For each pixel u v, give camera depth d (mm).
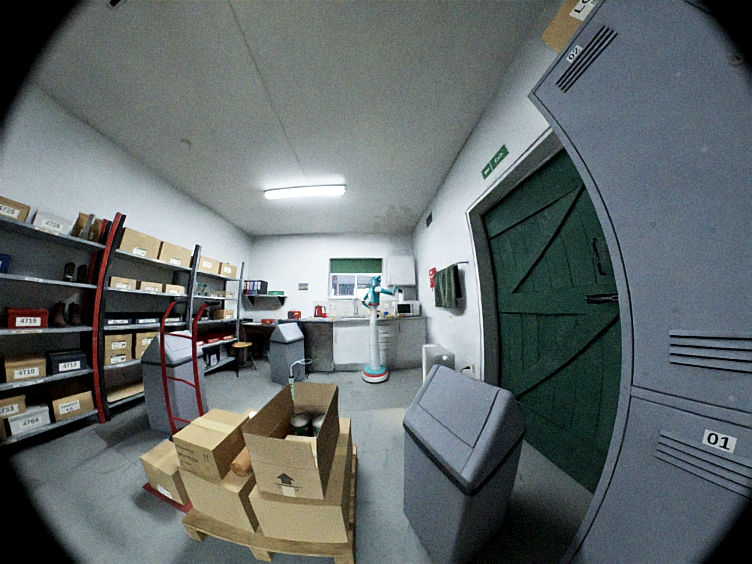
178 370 664
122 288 559
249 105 705
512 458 310
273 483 295
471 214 1310
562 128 219
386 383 1864
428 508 304
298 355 1866
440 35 428
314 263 2983
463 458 281
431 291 2264
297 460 324
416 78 697
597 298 430
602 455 260
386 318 2348
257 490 276
